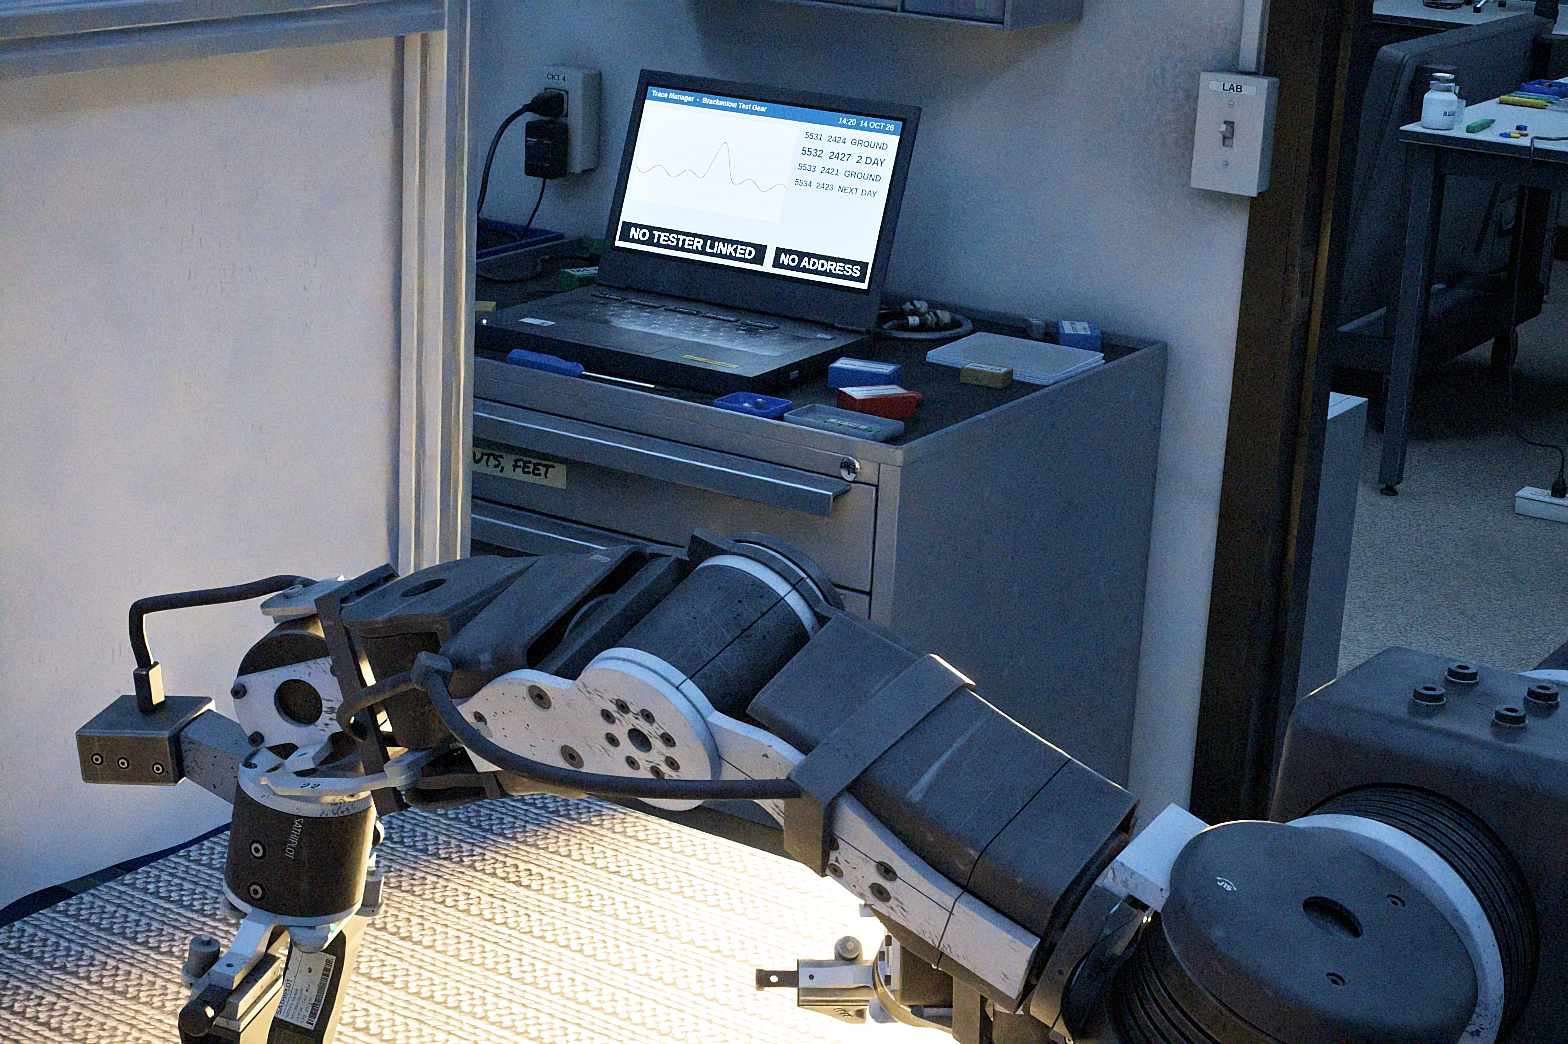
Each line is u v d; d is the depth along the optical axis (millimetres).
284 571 2050
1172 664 3003
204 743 1108
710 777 915
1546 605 5127
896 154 2822
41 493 1846
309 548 2071
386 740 1062
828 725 897
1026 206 2976
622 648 921
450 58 2007
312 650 1073
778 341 2769
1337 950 848
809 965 1515
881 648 924
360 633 1029
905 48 3012
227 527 1988
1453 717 967
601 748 942
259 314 1972
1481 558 5387
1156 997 857
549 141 3201
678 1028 1778
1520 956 922
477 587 1011
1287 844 890
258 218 1952
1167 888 862
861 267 2829
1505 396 6654
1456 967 862
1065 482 2769
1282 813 982
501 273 3122
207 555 1975
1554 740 953
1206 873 859
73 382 1843
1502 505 5750
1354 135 2881
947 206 3027
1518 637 4943
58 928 1870
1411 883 902
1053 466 2738
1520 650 4876
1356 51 2805
